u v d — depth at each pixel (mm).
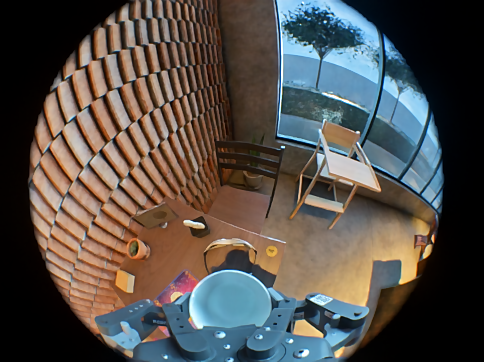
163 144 586
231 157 798
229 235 426
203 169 1081
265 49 631
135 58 231
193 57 507
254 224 735
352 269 665
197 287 84
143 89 359
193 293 79
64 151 118
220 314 102
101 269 265
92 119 207
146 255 354
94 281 186
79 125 155
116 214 392
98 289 188
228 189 934
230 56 770
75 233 166
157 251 387
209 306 108
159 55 330
